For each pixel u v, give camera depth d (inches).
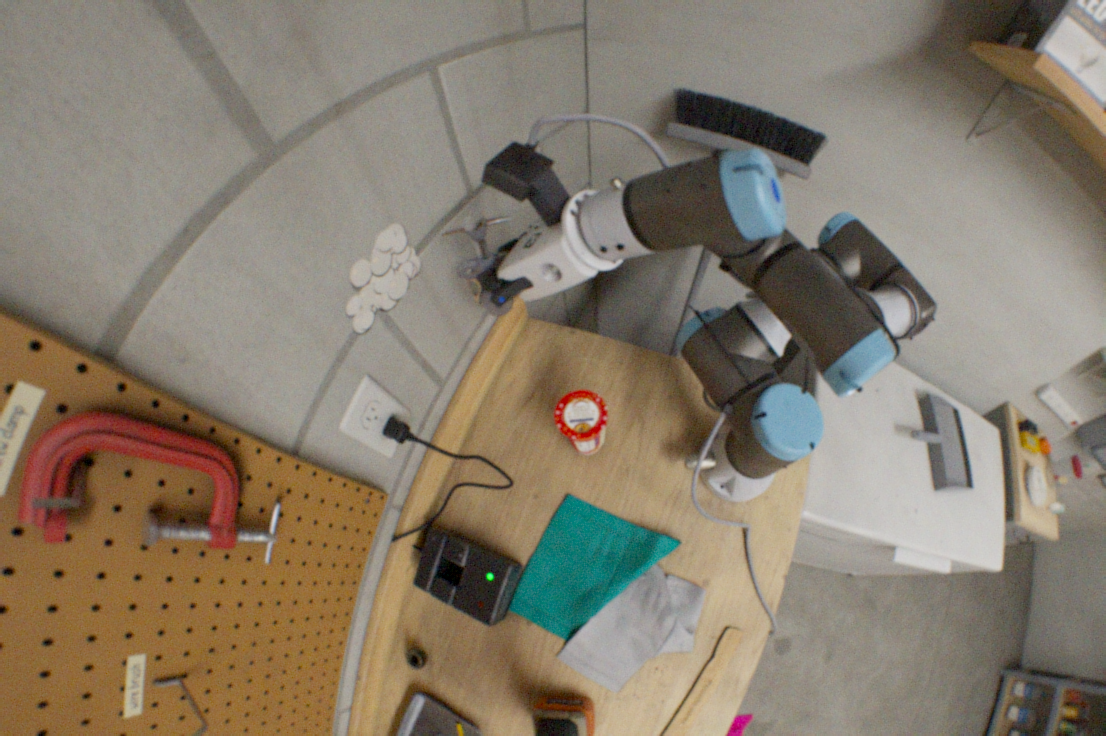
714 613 18.33
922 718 37.41
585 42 12.88
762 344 14.86
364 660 13.53
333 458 11.21
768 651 46.87
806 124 14.79
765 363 15.39
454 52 6.74
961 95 6.69
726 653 17.20
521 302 22.88
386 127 6.83
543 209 9.14
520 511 20.18
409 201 10.17
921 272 20.71
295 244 6.20
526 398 22.74
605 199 8.15
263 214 4.57
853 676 43.78
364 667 13.35
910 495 22.91
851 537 24.35
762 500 20.80
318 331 8.68
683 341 16.81
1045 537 19.73
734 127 15.77
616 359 23.93
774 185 6.24
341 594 11.45
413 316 13.88
